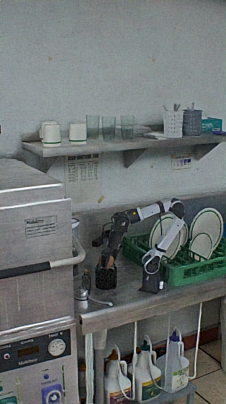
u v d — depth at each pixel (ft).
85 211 8.805
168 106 9.227
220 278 7.515
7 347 6.116
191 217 9.927
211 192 10.198
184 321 10.771
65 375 6.686
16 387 6.338
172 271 7.506
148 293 7.323
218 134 8.899
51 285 6.252
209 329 11.226
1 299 5.949
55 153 7.266
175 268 7.481
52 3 7.649
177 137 8.438
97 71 8.344
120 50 8.458
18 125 7.890
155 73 8.917
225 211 10.358
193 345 11.095
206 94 9.601
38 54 7.758
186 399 9.252
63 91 8.130
